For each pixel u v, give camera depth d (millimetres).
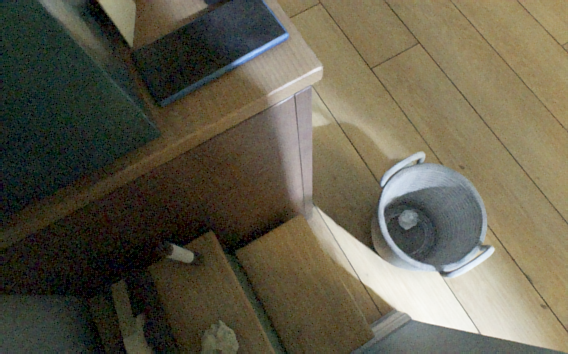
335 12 1259
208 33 386
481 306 960
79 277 512
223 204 571
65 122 279
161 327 498
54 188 340
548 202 1040
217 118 366
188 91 369
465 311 960
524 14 1238
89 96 270
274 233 801
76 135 297
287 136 482
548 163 1076
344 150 1103
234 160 458
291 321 746
